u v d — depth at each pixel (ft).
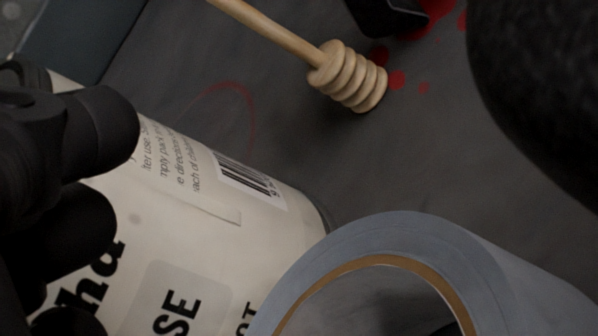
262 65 1.350
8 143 0.367
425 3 1.069
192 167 0.904
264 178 1.014
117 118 0.439
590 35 0.208
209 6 1.614
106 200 0.502
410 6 1.024
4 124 0.377
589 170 0.225
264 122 1.273
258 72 1.351
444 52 1.004
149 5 1.882
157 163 0.866
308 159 1.140
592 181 0.230
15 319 0.250
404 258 0.685
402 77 1.045
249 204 0.931
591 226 0.746
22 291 0.432
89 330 0.497
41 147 0.396
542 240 0.782
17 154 0.369
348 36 1.184
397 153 0.997
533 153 0.242
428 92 0.997
